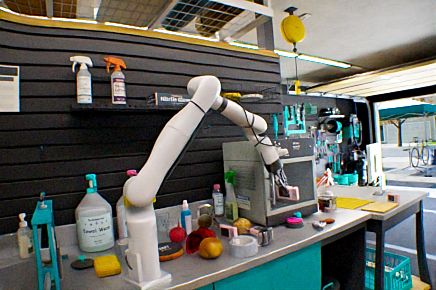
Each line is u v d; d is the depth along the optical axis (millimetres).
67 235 1185
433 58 3275
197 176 1588
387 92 5745
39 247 702
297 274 1098
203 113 915
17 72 1104
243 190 1432
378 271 1447
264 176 1285
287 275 1067
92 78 1290
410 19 2520
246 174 1398
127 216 840
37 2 1282
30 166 1130
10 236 1059
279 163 1153
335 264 1588
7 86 1083
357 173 6309
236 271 922
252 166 1355
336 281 1474
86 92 1164
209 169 1618
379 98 6324
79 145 1249
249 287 963
